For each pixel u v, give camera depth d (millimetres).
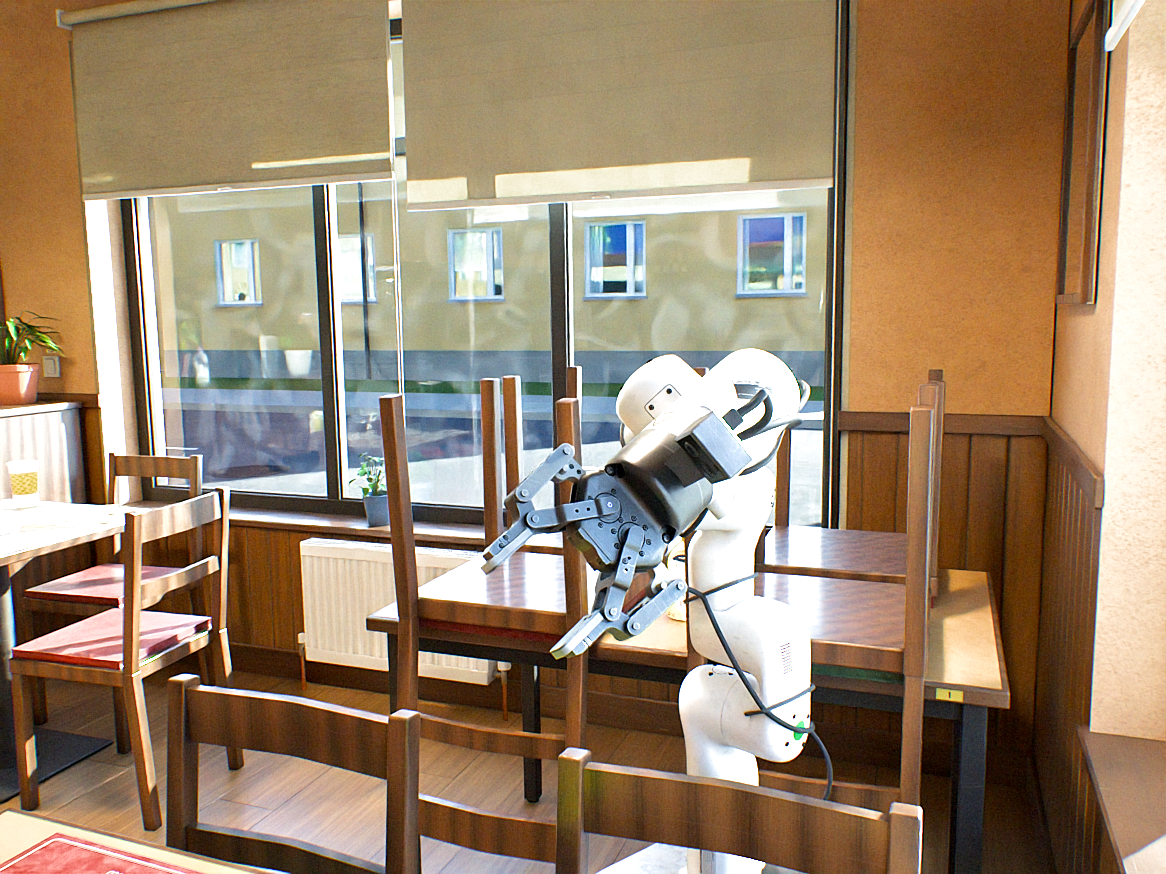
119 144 3518
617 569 655
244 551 3593
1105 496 1638
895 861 931
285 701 1252
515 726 3143
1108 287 1713
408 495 1803
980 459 2635
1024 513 2612
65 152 3664
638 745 2992
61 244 3729
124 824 2569
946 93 2554
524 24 2912
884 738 2810
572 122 2893
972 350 2611
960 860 1609
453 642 1922
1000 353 2587
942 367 2643
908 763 1512
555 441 3265
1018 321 2561
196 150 3399
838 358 2895
